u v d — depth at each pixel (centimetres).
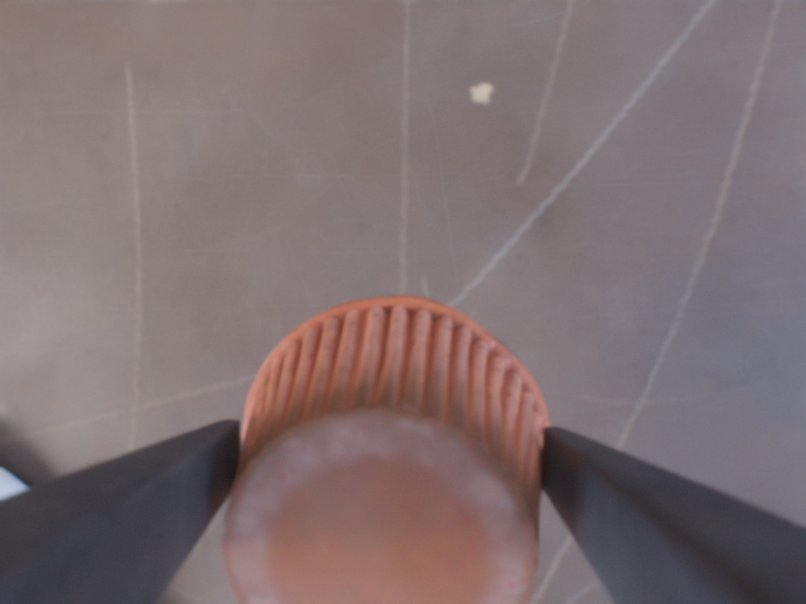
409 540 9.2
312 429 8.9
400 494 9.0
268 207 26.5
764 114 25.1
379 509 9.1
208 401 26.3
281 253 26.3
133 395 26.6
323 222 26.2
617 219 25.3
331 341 11.5
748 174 25.0
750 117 25.1
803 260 24.7
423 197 26.0
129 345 26.7
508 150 25.8
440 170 26.0
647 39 25.5
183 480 8.6
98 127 27.2
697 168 25.2
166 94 27.0
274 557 9.4
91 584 6.0
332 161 26.3
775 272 24.8
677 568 6.2
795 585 5.1
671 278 25.1
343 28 26.5
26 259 27.2
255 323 26.3
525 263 25.5
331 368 10.5
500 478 8.9
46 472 26.7
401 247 26.0
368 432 8.8
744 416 24.7
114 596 6.5
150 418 26.5
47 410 26.8
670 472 8.6
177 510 8.4
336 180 26.3
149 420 26.5
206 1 27.0
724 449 24.7
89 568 6.0
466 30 26.1
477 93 25.9
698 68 25.3
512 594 9.3
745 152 25.1
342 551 9.3
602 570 8.4
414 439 8.8
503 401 11.2
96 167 27.1
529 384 12.6
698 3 25.5
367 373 9.8
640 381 25.0
